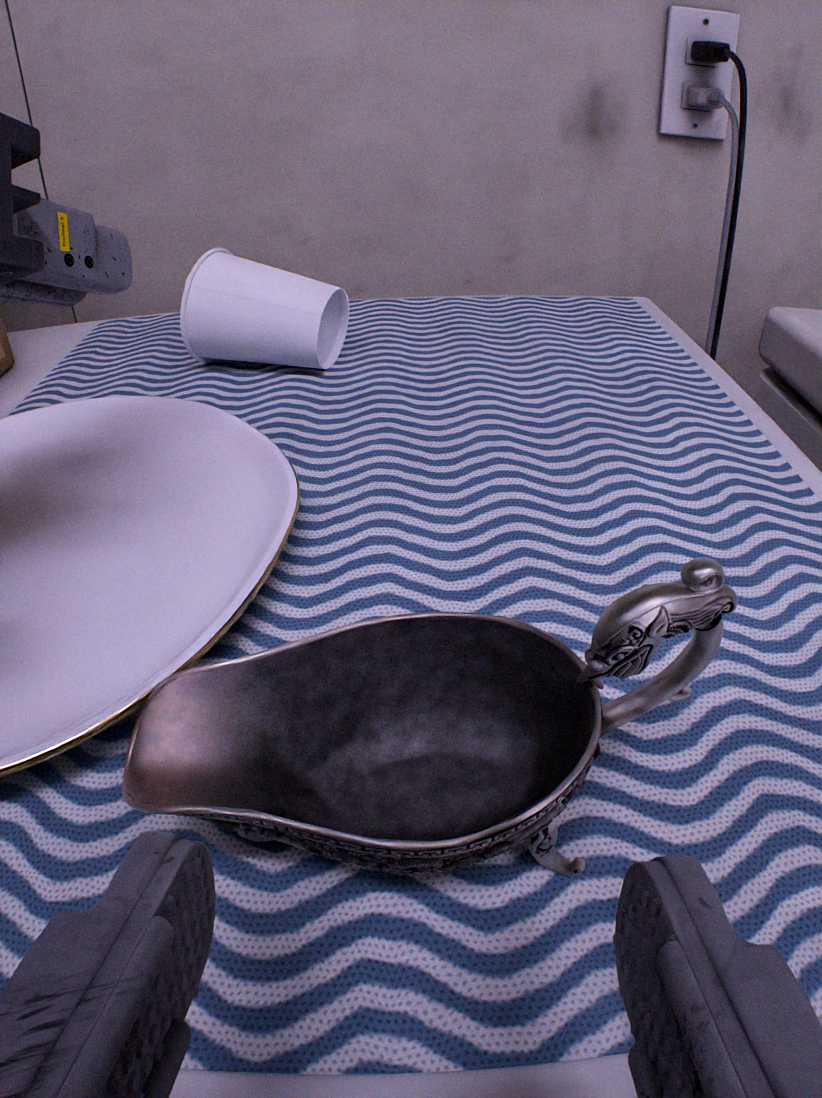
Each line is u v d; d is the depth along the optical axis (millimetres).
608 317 511
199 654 207
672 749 195
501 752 180
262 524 278
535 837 159
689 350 458
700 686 214
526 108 543
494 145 564
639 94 531
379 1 483
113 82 511
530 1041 132
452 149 566
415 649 183
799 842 165
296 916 158
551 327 491
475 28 498
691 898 89
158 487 310
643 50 506
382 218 606
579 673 158
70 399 419
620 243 621
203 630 223
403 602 253
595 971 144
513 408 381
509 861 170
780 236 610
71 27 477
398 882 166
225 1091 124
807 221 598
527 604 250
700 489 310
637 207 598
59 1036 61
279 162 569
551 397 392
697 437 351
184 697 159
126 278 261
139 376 442
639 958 94
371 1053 131
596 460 333
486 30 500
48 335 539
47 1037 60
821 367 486
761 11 477
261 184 581
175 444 343
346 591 259
